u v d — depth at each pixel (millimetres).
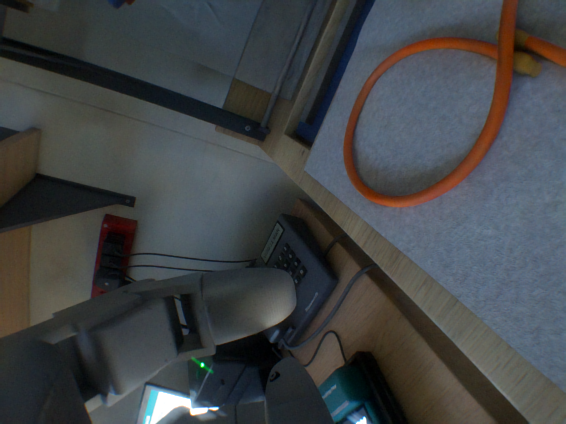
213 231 692
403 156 239
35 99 458
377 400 319
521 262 143
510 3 154
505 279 148
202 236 688
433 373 298
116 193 577
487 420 234
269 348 564
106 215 584
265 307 98
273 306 99
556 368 114
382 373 358
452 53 211
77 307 83
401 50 251
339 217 305
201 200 649
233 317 94
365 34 325
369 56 309
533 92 149
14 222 377
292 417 64
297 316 520
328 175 334
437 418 277
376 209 254
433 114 218
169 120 555
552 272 127
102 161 546
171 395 600
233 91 536
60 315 77
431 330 367
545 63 145
